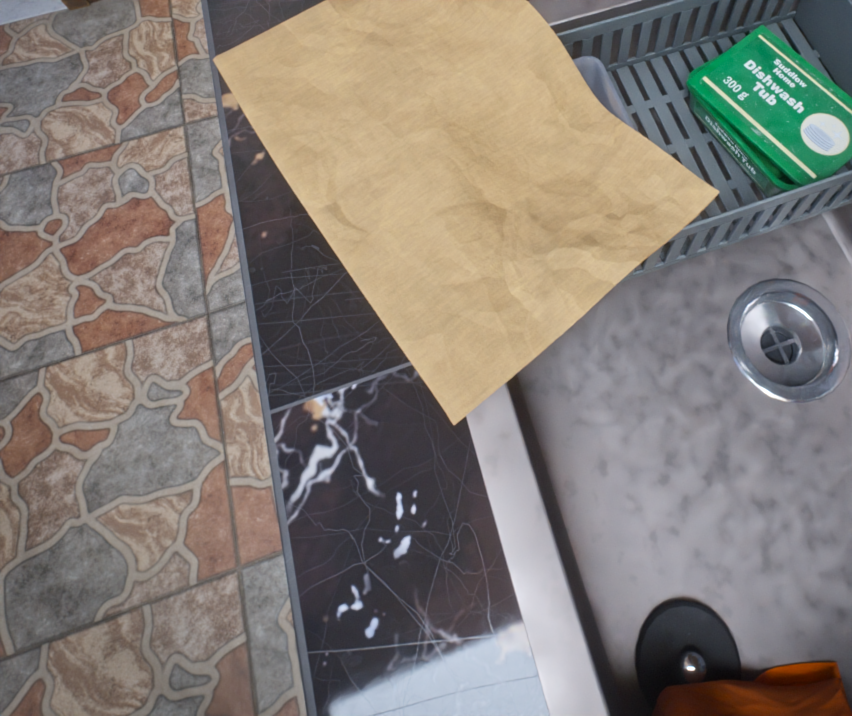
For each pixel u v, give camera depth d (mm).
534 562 413
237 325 1247
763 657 562
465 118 559
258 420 1172
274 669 1014
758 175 585
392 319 479
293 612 403
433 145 537
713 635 556
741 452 634
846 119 583
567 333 683
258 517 1105
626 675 555
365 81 569
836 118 583
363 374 464
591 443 636
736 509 613
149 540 1090
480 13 586
